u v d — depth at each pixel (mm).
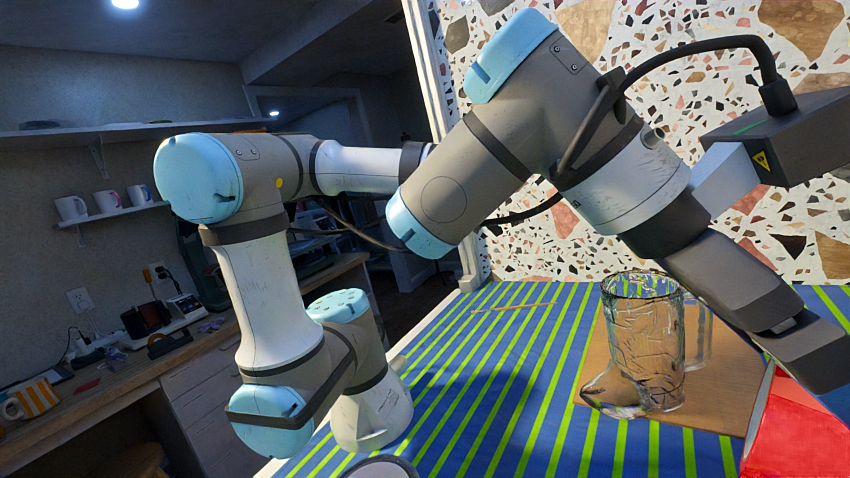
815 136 165
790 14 496
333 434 497
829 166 167
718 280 178
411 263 3485
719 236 188
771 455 214
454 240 246
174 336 1412
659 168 190
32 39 1396
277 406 320
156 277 1747
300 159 359
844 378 151
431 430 480
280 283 329
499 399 505
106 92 1632
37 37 1392
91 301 1547
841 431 196
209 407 1334
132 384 1115
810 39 494
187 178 272
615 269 749
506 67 191
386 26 1829
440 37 787
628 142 189
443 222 231
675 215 198
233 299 325
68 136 1379
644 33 591
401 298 3328
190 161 266
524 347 611
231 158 276
